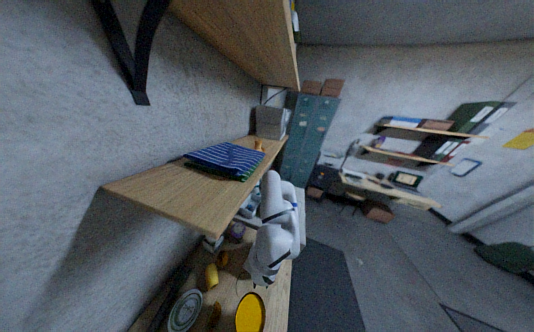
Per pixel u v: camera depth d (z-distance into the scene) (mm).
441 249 1759
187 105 341
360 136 1833
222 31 283
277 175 426
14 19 143
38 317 213
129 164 255
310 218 1889
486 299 1315
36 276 197
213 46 367
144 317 385
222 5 210
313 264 1308
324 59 1564
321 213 2024
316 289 1127
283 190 492
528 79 1245
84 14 175
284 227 363
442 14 976
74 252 222
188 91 333
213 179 289
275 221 345
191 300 419
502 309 1269
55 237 200
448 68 1328
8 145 153
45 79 162
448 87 1384
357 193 1981
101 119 207
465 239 2011
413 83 1439
